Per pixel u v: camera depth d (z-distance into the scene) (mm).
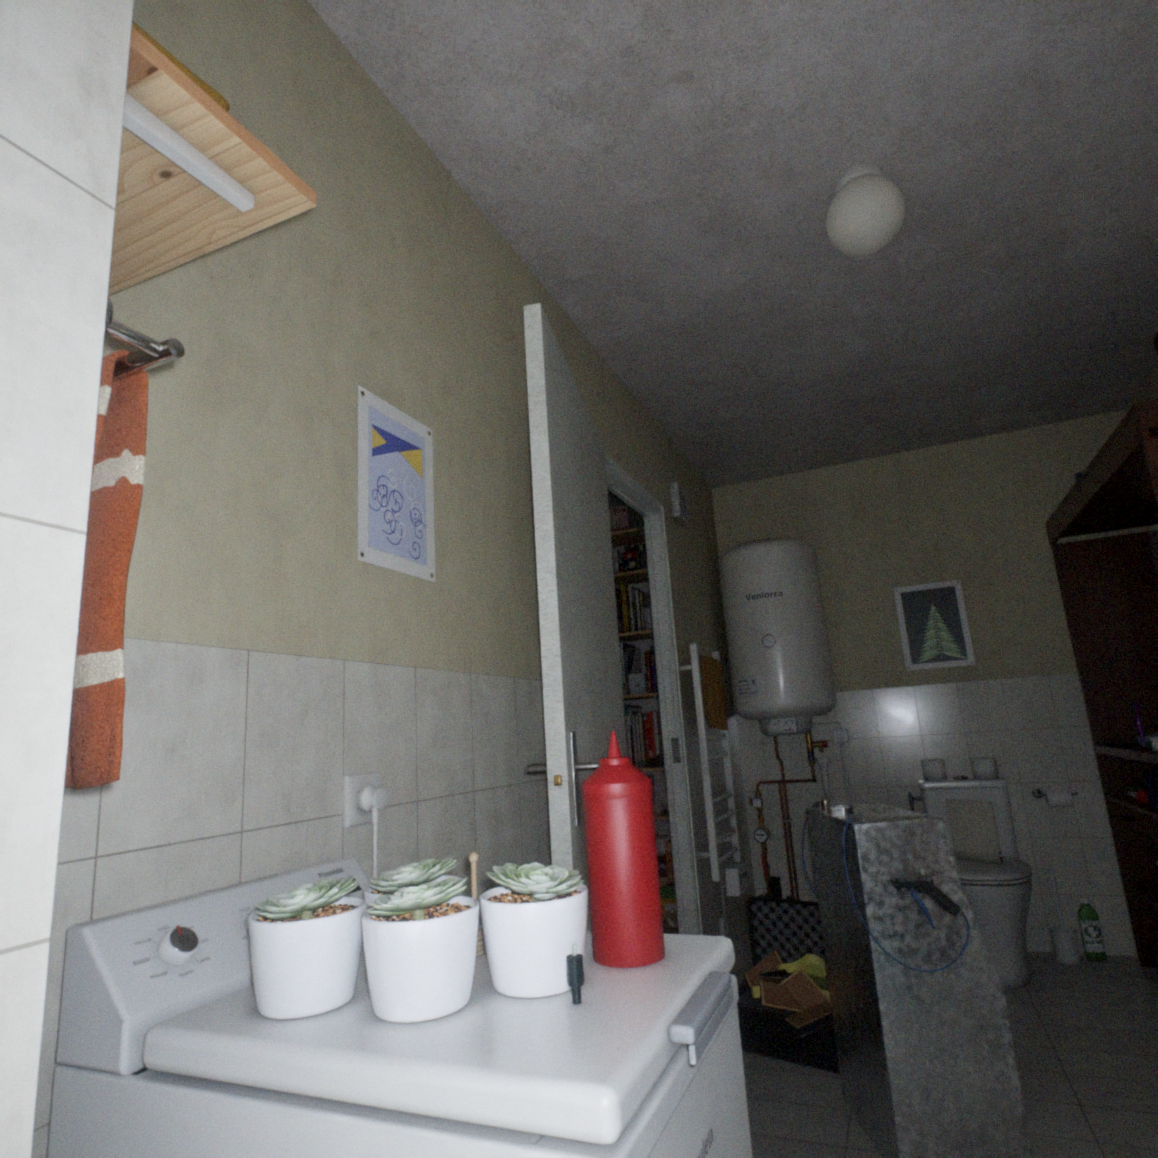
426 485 1530
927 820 1894
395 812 1291
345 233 1400
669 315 2527
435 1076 544
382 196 1537
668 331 2628
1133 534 3361
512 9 1437
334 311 1335
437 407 1619
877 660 3842
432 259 1693
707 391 3114
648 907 766
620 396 2920
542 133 1735
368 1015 661
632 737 4074
